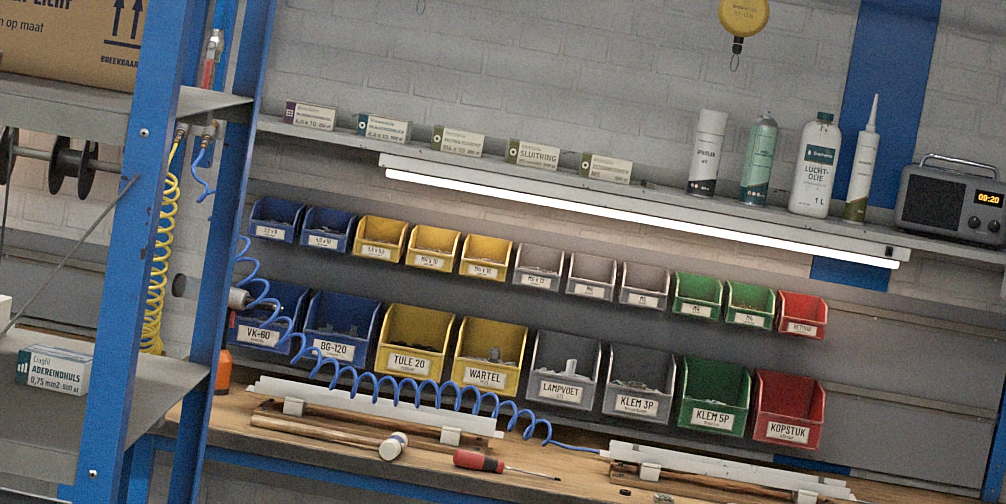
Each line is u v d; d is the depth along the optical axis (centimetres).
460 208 475.2
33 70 229.4
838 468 476.6
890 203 469.7
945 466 467.9
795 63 468.0
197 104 231.7
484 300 469.1
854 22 466.5
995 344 464.4
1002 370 465.0
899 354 465.7
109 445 206.6
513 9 469.9
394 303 468.7
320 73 473.6
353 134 454.3
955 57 465.8
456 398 435.1
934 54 466.0
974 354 464.9
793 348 466.8
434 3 470.8
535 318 468.9
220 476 484.8
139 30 229.0
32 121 203.9
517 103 472.0
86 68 229.4
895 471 468.6
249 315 471.1
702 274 466.1
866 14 465.5
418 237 467.2
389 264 469.3
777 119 469.4
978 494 476.1
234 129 262.8
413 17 471.0
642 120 471.2
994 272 470.6
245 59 261.8
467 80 472.0
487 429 425.5
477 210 475.1
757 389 456.3
